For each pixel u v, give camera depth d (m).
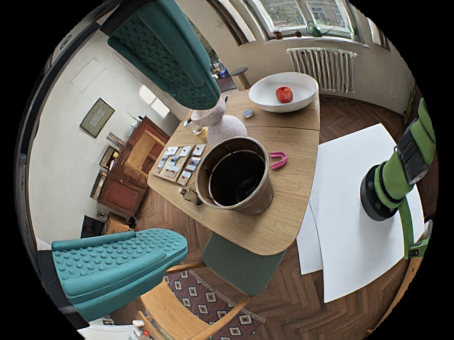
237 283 0.499
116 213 1.911
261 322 0.573
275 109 0.406
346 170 0.307
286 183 0.340
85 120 1.136
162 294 0.317
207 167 0.316
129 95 1.661
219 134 0.386
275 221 0.310
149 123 1.803
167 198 0.571
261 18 0.681
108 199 1.473
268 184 0.265
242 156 0.328
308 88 0.407
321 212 0.307
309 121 0.382
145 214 1.947
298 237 0.819
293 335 0.370
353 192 0.269
